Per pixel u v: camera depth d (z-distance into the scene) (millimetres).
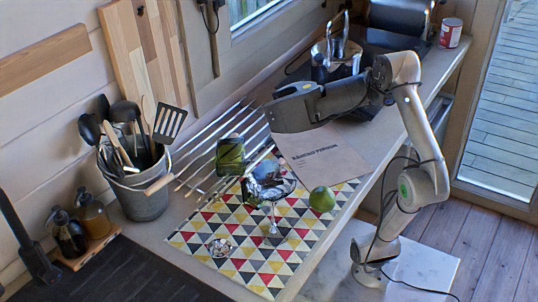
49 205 1140
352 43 1615
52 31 998
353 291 1188
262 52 1688
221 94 1560
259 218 1228
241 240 1173
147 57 1213
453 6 1979
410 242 1300
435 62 1820
